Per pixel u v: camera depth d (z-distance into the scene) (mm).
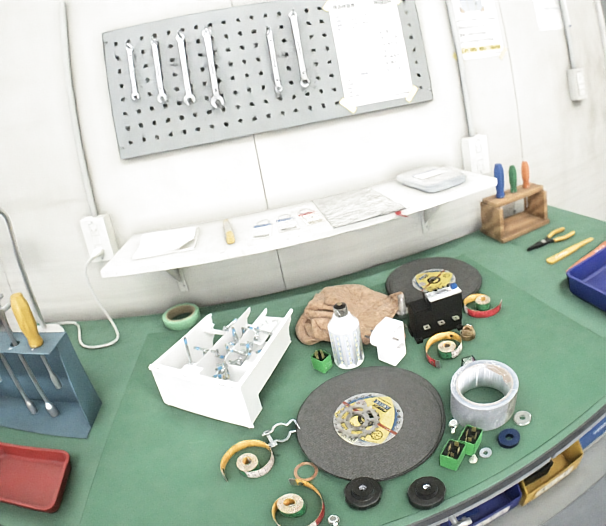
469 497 235
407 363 525
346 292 770
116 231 827
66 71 776
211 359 530
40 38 775
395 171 969
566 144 1107
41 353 387
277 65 882
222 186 880
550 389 357
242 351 546
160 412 459
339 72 912
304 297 839
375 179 958
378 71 932
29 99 773
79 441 358
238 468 331
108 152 822
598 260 590
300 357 600
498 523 413
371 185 956
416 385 459
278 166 907
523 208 1068
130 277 833
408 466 306
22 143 770
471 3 1011
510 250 824
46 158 786
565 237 773
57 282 789
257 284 900
